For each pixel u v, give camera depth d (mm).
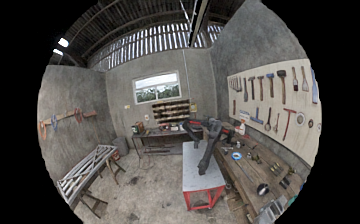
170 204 855
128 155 2264
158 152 2130
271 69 413
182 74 2032
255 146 730
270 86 492
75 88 841
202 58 1900
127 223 336
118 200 742
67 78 507
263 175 352
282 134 396
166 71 2034
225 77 1505
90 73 1254
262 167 433
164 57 1895
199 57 1894
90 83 1340
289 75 206
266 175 331
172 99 2204
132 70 1962
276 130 490
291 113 277
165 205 834
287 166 218
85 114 1245
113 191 907
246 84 931
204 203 802
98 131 1671
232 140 1035
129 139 2526
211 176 554
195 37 796
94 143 1433
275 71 369
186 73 1988
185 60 1925
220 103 2006
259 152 627
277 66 315
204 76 2040
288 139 303
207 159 565
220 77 1718
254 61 630
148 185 1250
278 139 448
